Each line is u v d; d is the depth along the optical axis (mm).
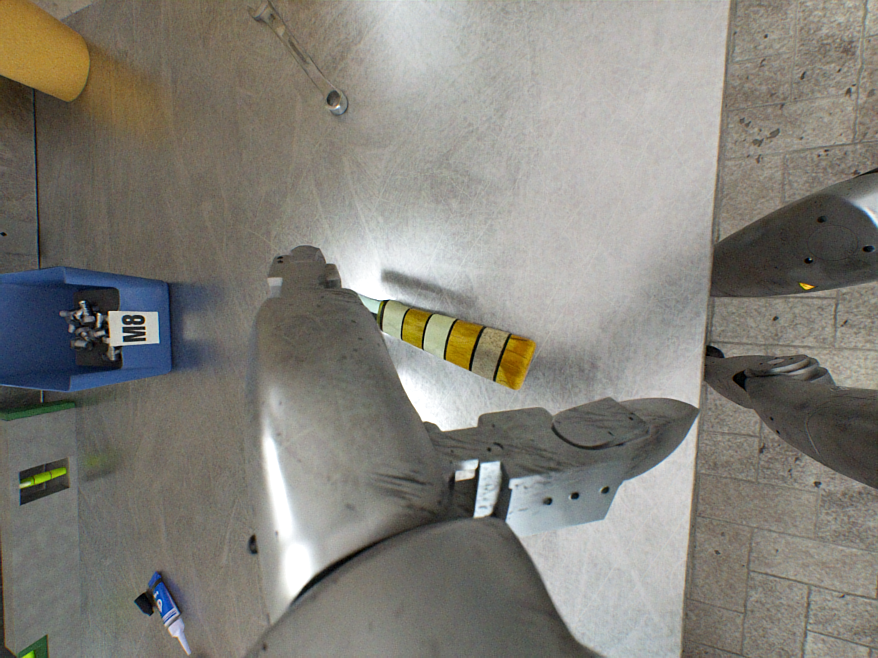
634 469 96
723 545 857
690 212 169
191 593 317
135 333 282
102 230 345
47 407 353
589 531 191
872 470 321
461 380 215
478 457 80
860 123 739
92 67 340
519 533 86
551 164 191
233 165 277
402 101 222
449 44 209
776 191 793
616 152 179
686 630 893
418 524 55
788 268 318
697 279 169
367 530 52
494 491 84
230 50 273
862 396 358
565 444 84
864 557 764
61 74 328
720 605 864
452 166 211
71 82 337
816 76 761
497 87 200
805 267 304
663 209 173
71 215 364
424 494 58
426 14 213
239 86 271
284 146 258
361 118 233
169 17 297
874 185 254
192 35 288
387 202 228
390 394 71
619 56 177
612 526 187
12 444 331
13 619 338
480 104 204
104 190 341
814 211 283
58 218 373
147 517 337
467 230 209
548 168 191
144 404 332
